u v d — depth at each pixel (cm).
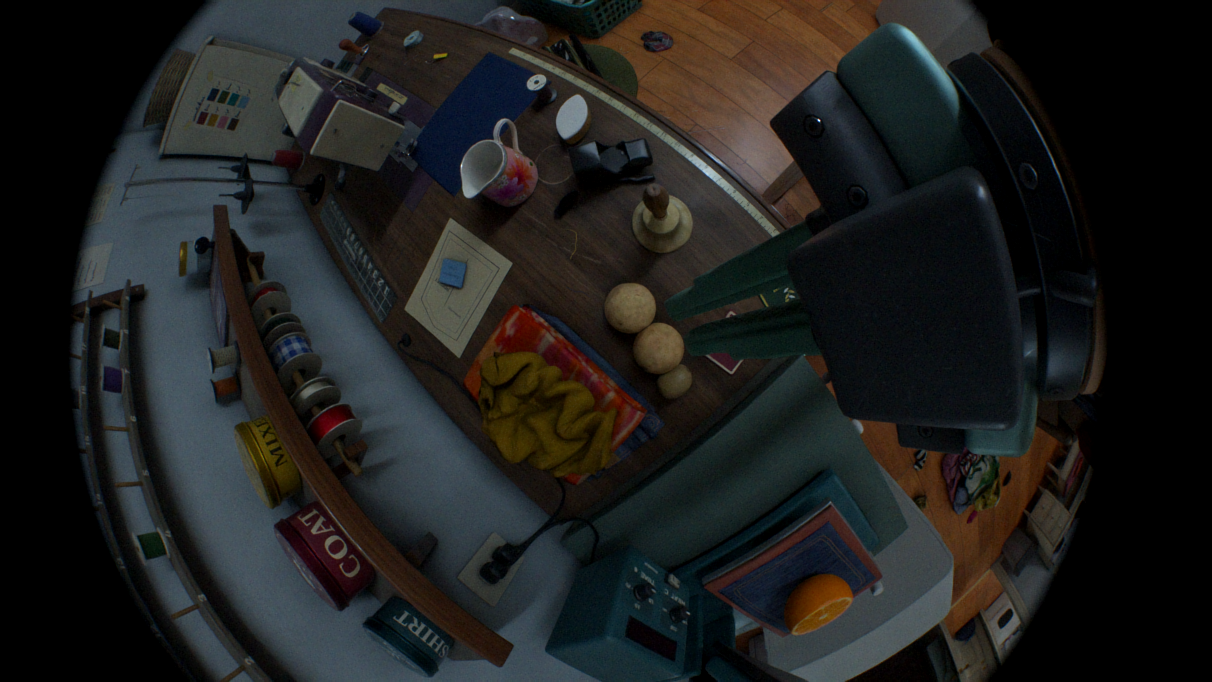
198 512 12.6
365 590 24.9
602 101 38.5
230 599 9.7
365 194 52.6
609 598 28.3
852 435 34.8
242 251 31.9
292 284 46.6
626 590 29.1
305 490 23.1
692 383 43.8
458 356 52.6
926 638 80.8
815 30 67.7
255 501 20.9
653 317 39.6
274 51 33.6
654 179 39.5
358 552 20.7
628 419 41.1
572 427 36.3
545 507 54.8
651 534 45.9
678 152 37.8
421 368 55.9
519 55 39.2
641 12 88.5
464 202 47.1
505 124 42.6
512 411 38.8
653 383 45.2
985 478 63.4
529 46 38.5
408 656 16.2
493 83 41.4
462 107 43.6
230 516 16.6
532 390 37.7
